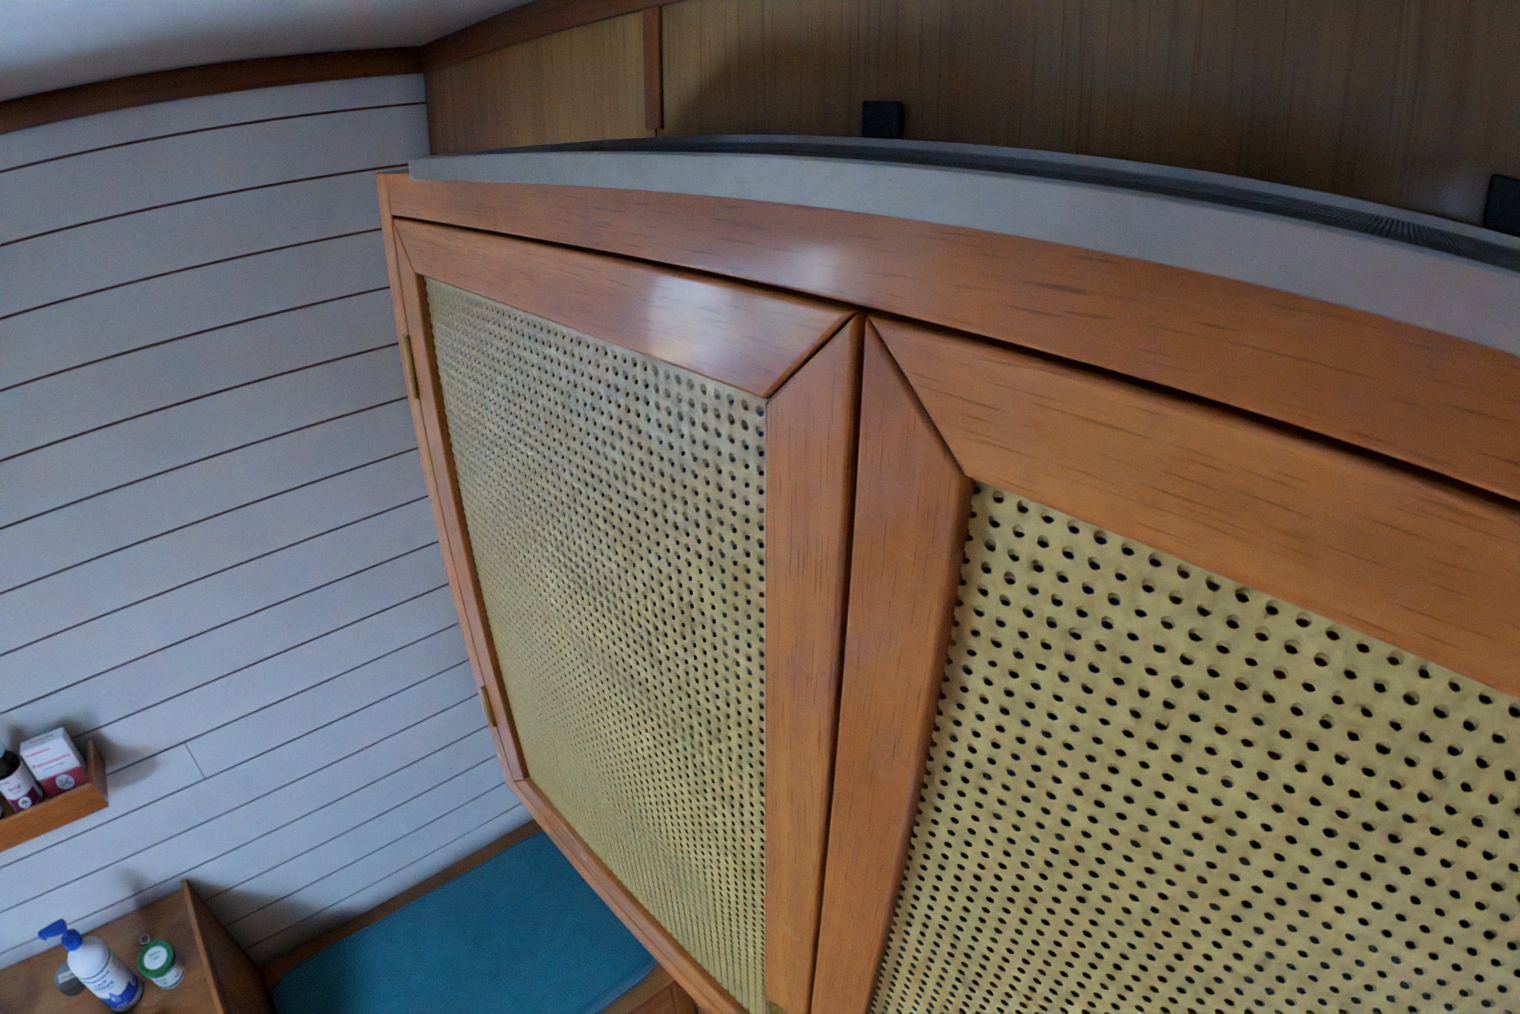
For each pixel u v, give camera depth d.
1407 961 0.127
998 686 0.210
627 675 0.404
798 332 0.218
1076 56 0.342
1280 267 0.094
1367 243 0.084
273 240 0.872
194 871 0.991
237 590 0.967
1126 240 0.111
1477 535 0.101
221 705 0.983
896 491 0.208
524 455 0.417
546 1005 1.101
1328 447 0.121
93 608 0.807
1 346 0.646
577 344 0.332
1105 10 0.322
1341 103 0.257
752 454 0.262
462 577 0.580
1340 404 0.117
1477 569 0.102
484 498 0.495
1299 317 0.118
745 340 0.236
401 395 1.082
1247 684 0.152
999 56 0.373
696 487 0.297
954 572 0.205
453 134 0.914
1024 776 0.211
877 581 0.225
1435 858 0.120
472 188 0.356
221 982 0.852
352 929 1.238
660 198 0.246
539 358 0.365
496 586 0.542
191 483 0.880
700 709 0.352
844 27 0.440
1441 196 0.237
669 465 0.304
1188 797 0.170
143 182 0.723
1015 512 0.189
